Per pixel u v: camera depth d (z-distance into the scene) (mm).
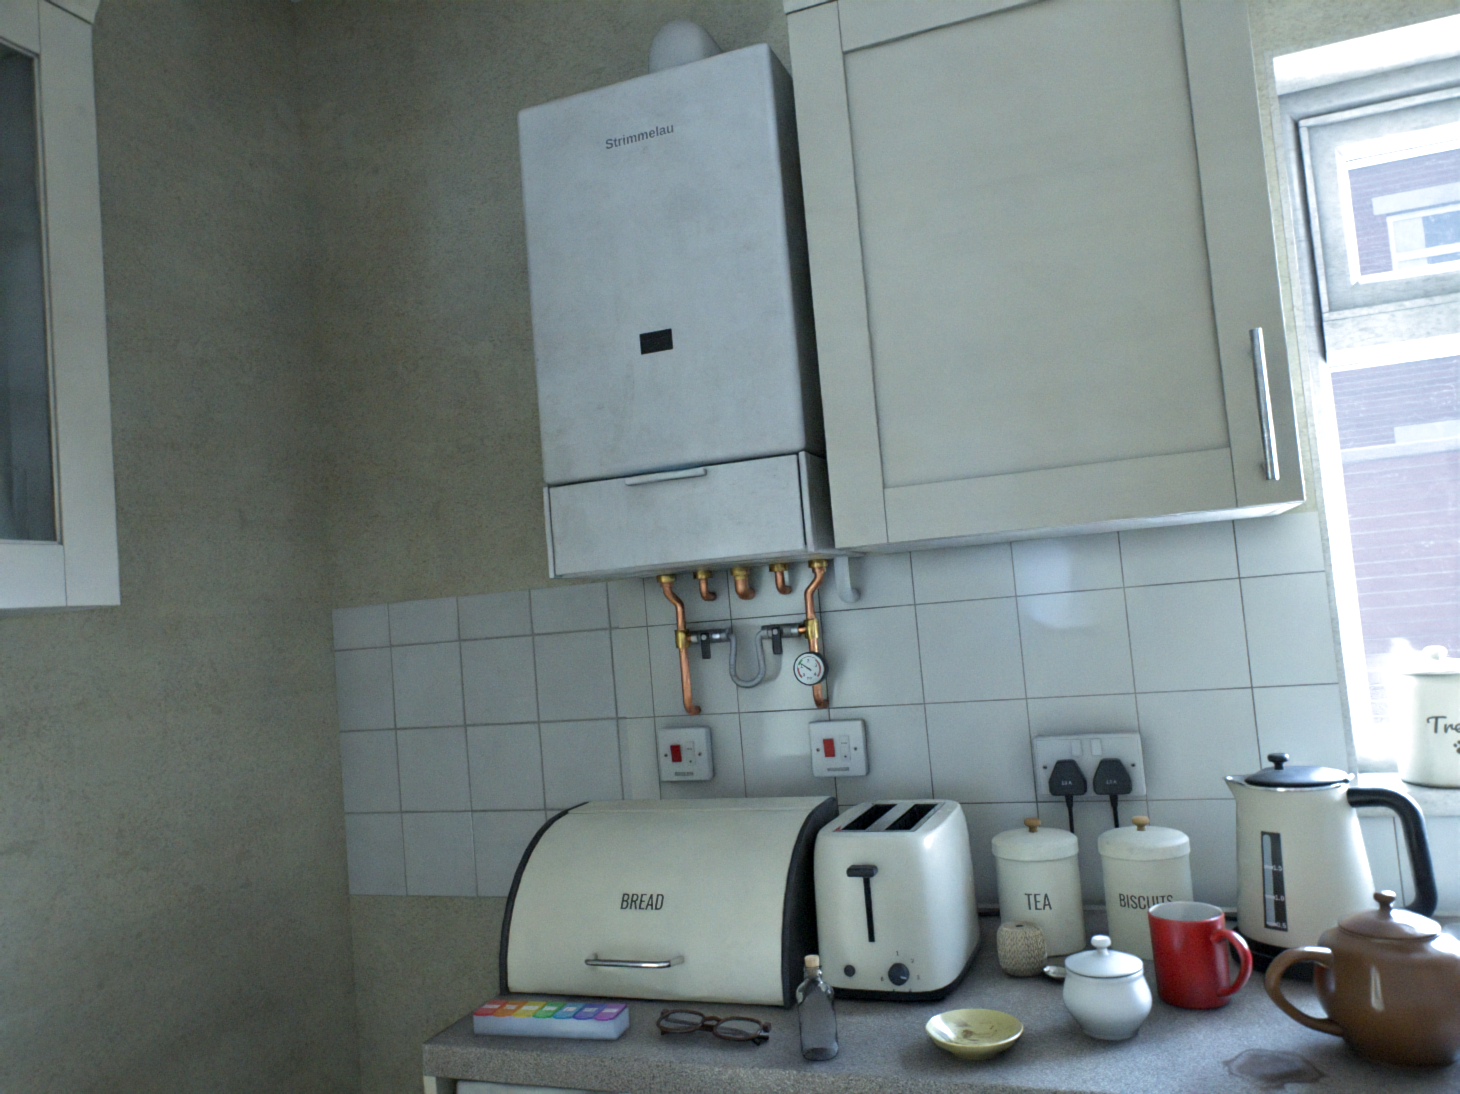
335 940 2011
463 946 1965
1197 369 1276
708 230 1504
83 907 1556
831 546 1524
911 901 1273
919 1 1398
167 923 1682
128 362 1719
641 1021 1290
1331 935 1066
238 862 1821
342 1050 1999
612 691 1873
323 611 2068
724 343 1491
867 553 1720
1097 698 1586
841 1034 1201
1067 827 1596
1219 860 1523
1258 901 1292
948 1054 1126
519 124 1619
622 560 1537
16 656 1502
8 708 1484
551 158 1596
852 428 1413
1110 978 1120
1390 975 1000
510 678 1945
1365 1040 1019
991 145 1368
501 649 1954
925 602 1679
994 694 1638
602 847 1482
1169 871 1352
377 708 2046
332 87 2124
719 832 1449
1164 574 1558
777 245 1468
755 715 1772
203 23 1936
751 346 1477
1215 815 1526
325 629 2068
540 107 1606
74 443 1270
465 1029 1313
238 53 2009
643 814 1556
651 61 1701
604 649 1880
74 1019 1527
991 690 1640
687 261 1514
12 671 1495
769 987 1300
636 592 1854
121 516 1679
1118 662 1577
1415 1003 987
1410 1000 989
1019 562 1630
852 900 1297
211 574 1829
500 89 1987
